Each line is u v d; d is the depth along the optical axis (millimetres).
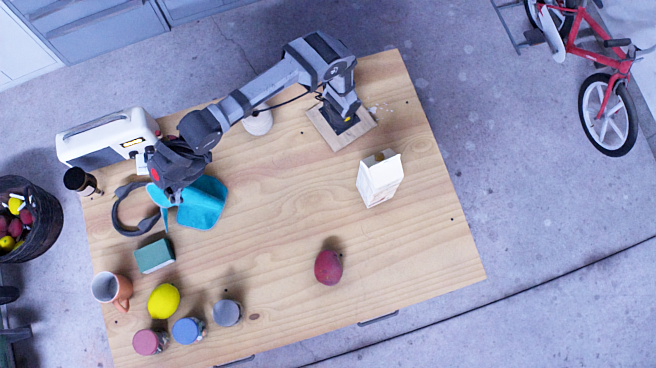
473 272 1177
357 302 1165
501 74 2255
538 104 2213
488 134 2178
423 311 1985
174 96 2253
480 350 1938
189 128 758
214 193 1223
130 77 2286
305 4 2370
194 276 1187
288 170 1252
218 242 1207
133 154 1199
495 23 2330
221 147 1271
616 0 2037
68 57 2237
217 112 768
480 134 2178
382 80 1312
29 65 2182
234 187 1243
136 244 1209
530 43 2104
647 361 1897
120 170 1261
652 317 1946
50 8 1839
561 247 2039
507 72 2258
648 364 1893
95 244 1210
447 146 2166
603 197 2093
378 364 1934
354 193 1233
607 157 2142
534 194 2103
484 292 1999
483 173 2131
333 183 1241
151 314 1115
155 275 1188
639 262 2012
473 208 2092
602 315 1958
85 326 1986
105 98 2261
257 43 2316
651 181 2108
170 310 1114
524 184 2115
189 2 2198
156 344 1050
